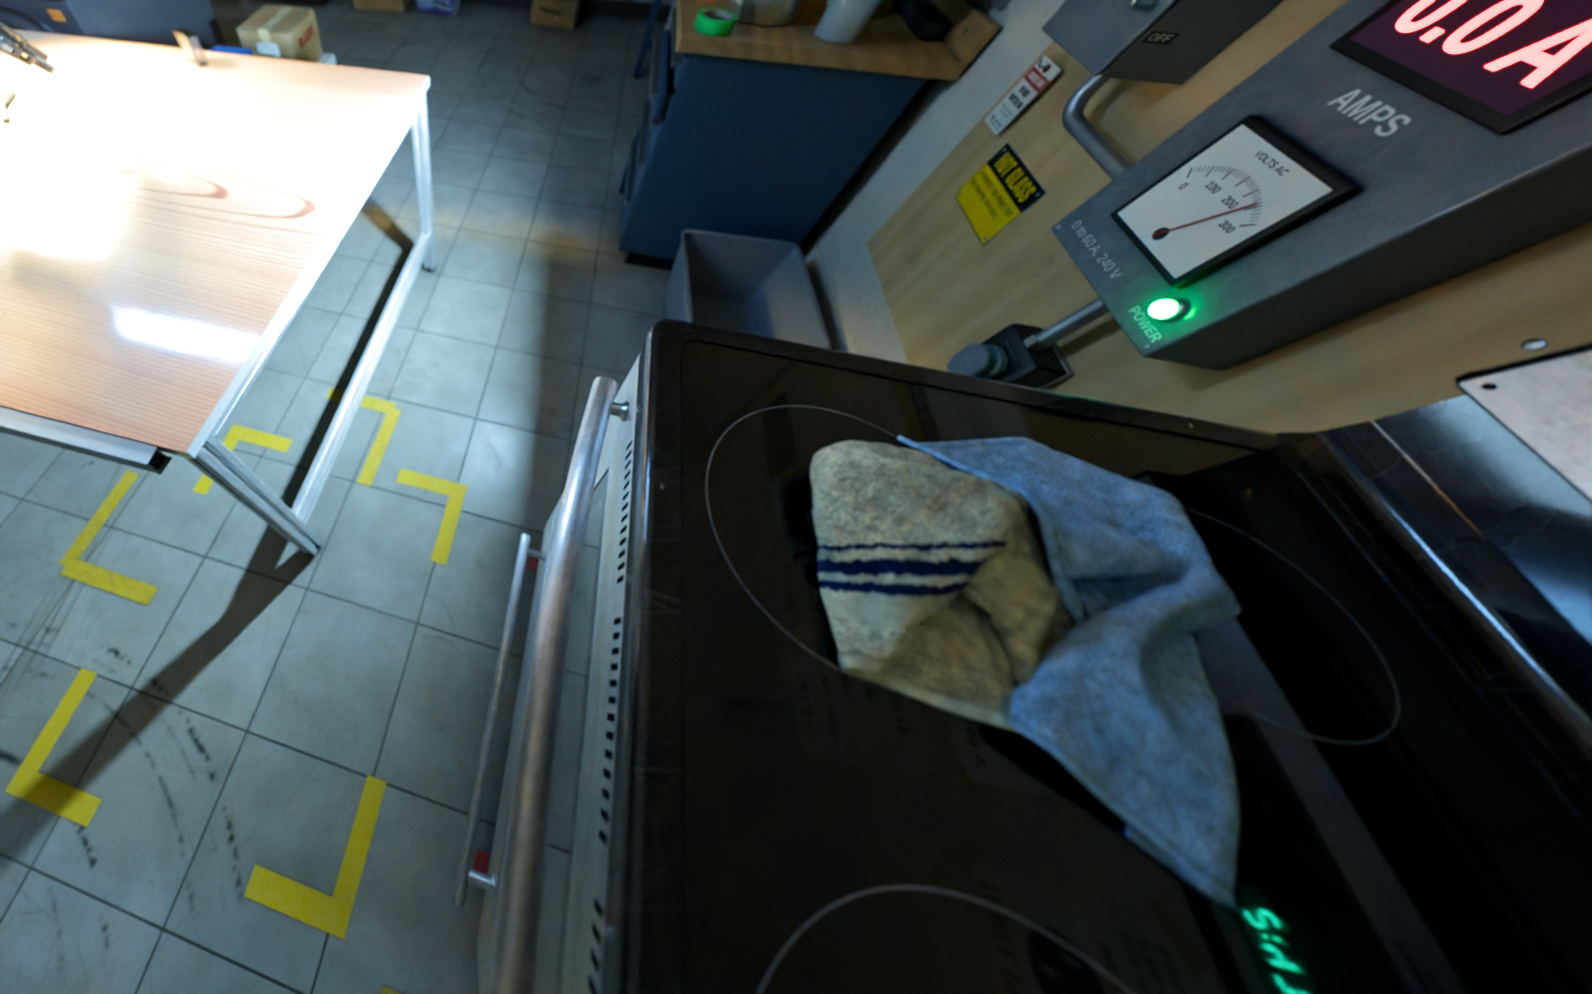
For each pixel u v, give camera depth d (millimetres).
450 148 2621
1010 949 249
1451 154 459
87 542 1375
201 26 2251
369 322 1872
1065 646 306
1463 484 350
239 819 1030
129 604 1280
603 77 3127
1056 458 405
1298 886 262
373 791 1056
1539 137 418
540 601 963
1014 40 1110
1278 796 284
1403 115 491
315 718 1133
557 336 1827
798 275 1633
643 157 1725
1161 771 274
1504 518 333
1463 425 356
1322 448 409
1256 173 579
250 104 1317
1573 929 253
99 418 729
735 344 487
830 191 1575
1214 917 256
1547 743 296
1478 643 326
